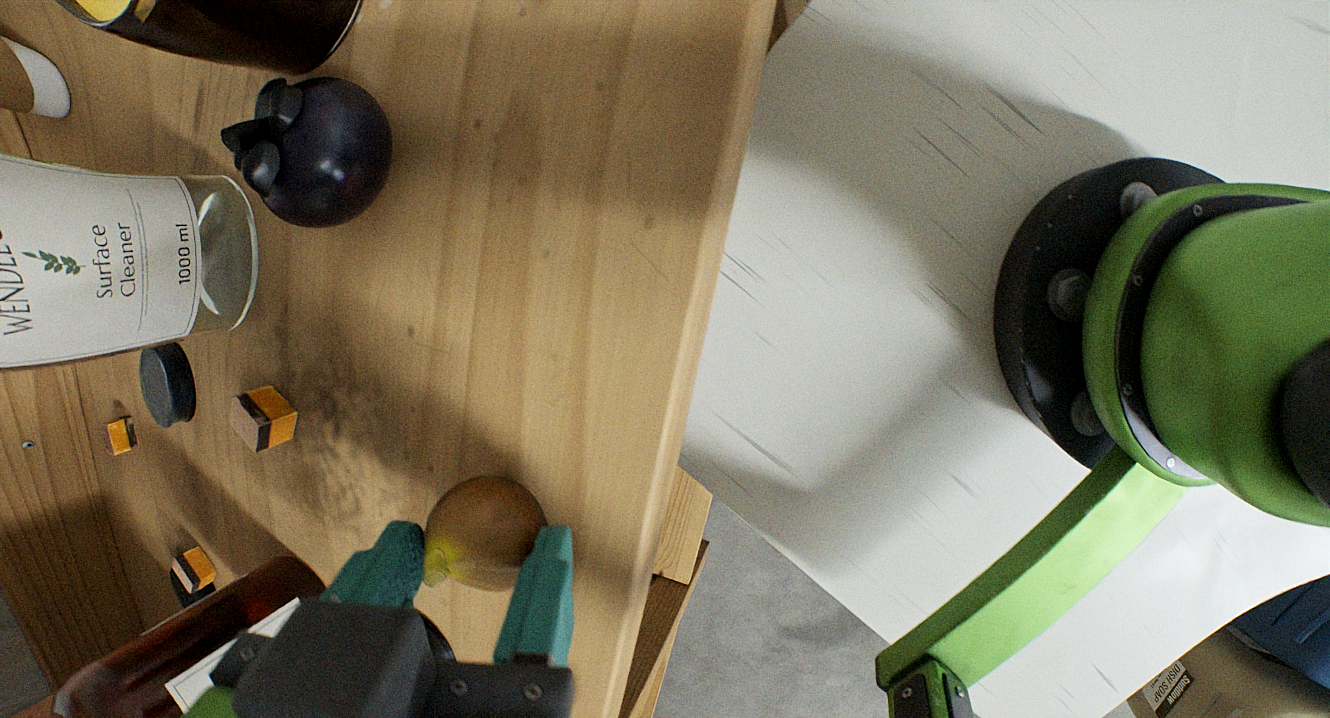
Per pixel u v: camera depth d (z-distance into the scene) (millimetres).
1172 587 267
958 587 315
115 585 449
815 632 1186
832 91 270
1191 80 202
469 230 208
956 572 313
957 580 314
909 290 284
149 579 429
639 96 177
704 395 333
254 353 267
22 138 315
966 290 275
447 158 203
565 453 220
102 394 368
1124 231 174
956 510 305
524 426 223
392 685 90
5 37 289
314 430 264
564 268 200
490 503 196
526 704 109
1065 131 236
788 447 326
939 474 303
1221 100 200
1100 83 221
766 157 289
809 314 304
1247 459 111
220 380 285
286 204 173
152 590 434
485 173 200
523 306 209
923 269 279
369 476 259
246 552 323
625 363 203
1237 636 643
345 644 94
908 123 262
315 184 170
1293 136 195
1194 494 252
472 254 210
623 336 200
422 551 202
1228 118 201
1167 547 265
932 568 317
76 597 410
